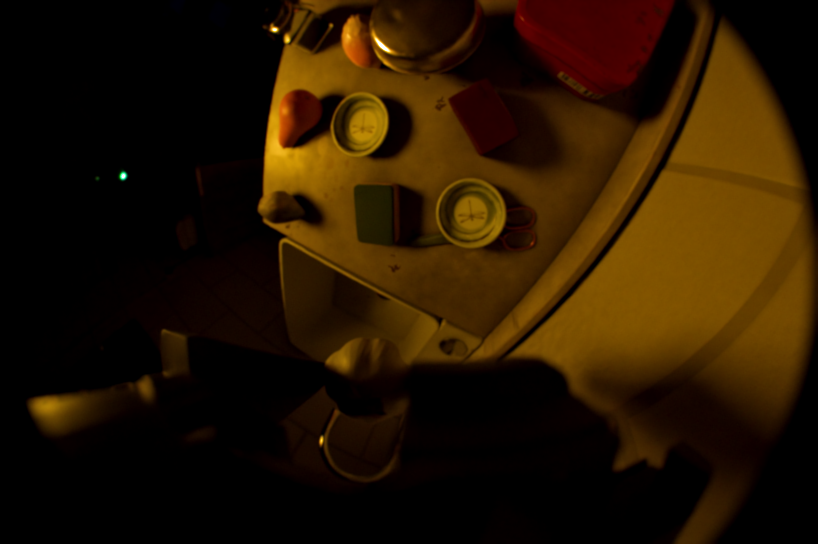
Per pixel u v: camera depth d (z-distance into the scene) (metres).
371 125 0.248
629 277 0.154
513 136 0.179
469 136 0.213
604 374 0.139
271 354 0.071
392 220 0.292
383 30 0.123
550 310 0.279
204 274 0.849
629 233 0.169
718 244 0.059
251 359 0.062
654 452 0.057
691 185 0.087
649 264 0.131
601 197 0.201
